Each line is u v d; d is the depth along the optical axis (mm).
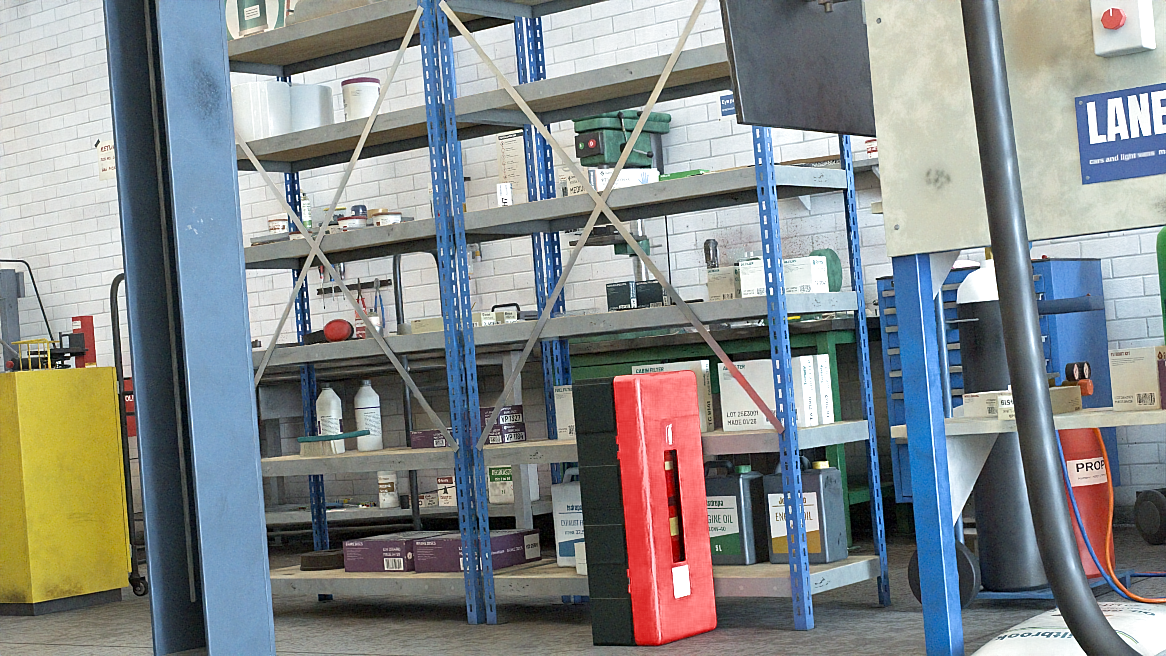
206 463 3900
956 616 3936
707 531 5078
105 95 10328
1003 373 4996
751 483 5361
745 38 3882
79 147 10479
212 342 3939
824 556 5195
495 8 5862
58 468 7091
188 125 3935
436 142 5671
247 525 3973
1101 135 3653
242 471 3975
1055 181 3716
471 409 5620
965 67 3825
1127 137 3621
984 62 3625
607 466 4933
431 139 5683
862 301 5304
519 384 7760
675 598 4930
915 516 3947
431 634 5497
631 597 4900
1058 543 3561
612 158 7682
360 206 9013
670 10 8029
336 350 5959
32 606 6973
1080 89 3678
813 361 5256
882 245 7448
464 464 5646
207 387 3918
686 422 5039
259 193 9609
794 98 4001
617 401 4908
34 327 10779
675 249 8053
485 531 5635
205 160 3964
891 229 3939
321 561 6296
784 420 4958
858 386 7534
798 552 4944
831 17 4179
